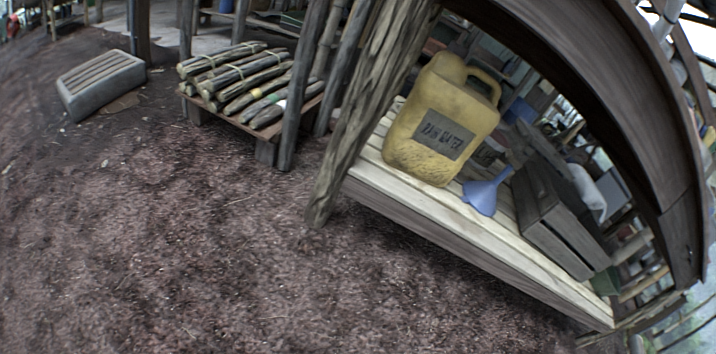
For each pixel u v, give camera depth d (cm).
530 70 188.7
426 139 45.3
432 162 48.6
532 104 269.6
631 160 32.5
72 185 35.4
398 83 79.5
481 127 40.0
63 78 39.4
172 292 38.1
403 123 45.3
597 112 49.5
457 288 66.4
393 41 27.6
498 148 62.8
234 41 71.1
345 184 50.5
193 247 46.6
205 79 55.6
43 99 37.2
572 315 52.6
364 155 51.8
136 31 62.0
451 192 56.5
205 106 57.1
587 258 47.8
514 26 50.2
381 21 26.5
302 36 41.5
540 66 54.3
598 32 14.3
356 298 54.6
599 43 15.2
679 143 12.0
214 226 52.2
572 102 55.4
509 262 47.9
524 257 50.9
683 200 14.7
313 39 42.0
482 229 52.5
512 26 50.5
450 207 52.0
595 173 435.2
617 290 51.5
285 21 109.2
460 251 51.5
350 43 61.3
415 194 49.6
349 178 49.0
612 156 41.9
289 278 51.9
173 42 107.6
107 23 109.2
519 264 48.3
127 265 35.7
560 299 49.7
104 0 197.7
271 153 66.6
